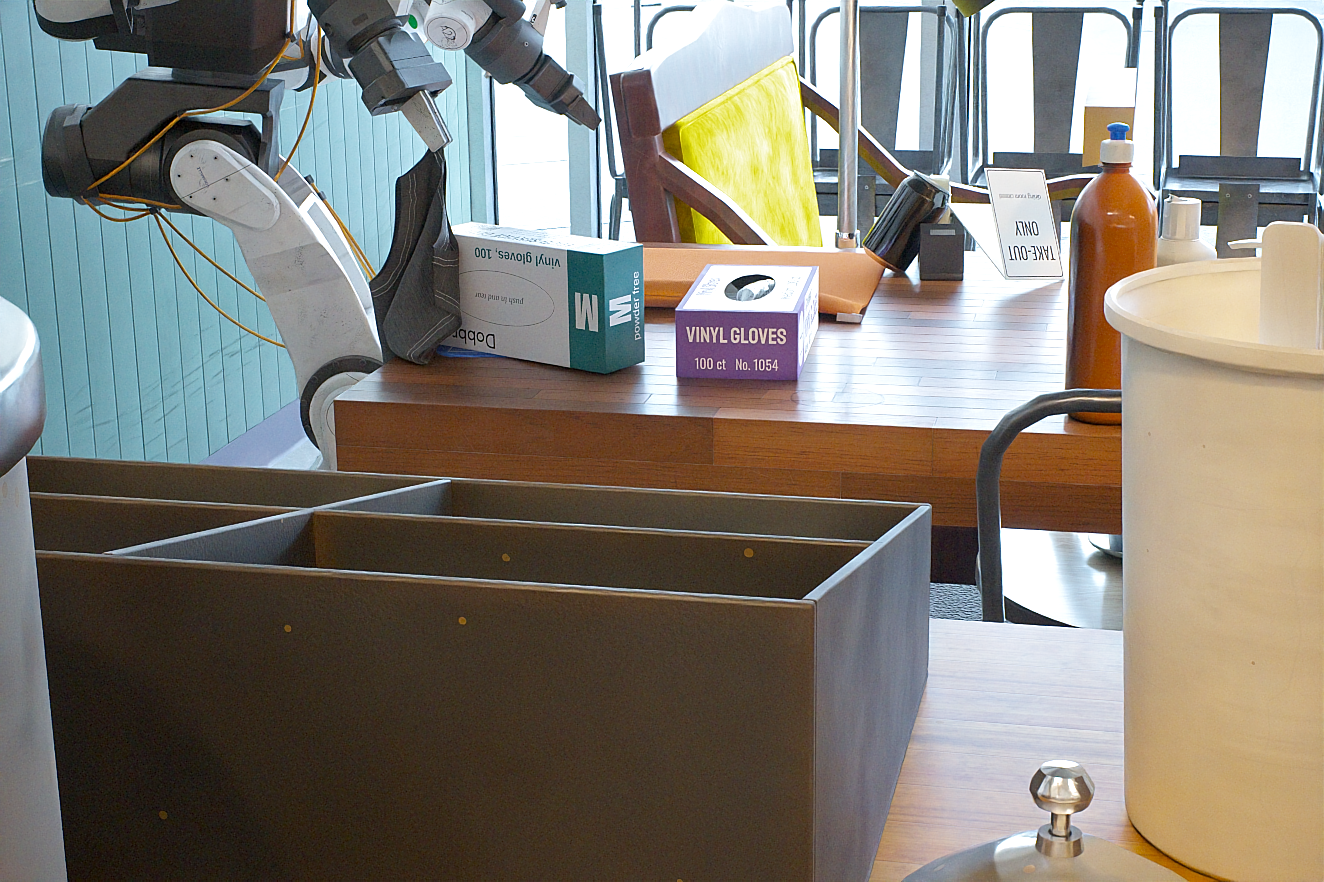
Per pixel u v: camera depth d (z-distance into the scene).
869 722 0.479
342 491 0.634
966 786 0.542
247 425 4.488
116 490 0.651
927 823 0.522
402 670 0.411
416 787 0.417
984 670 0.616
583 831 0.411
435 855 0.420
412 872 0.422
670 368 2.237
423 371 2.240
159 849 0.434
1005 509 2.009
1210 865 0.490
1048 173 5.384
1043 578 2.643
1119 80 2.321
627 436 2.074
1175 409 0.468
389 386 2.181
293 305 2.728
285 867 0.429
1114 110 2.111
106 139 2.652
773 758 0.398
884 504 0.598
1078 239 1.970
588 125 2.964
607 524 0.618
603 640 0.399
